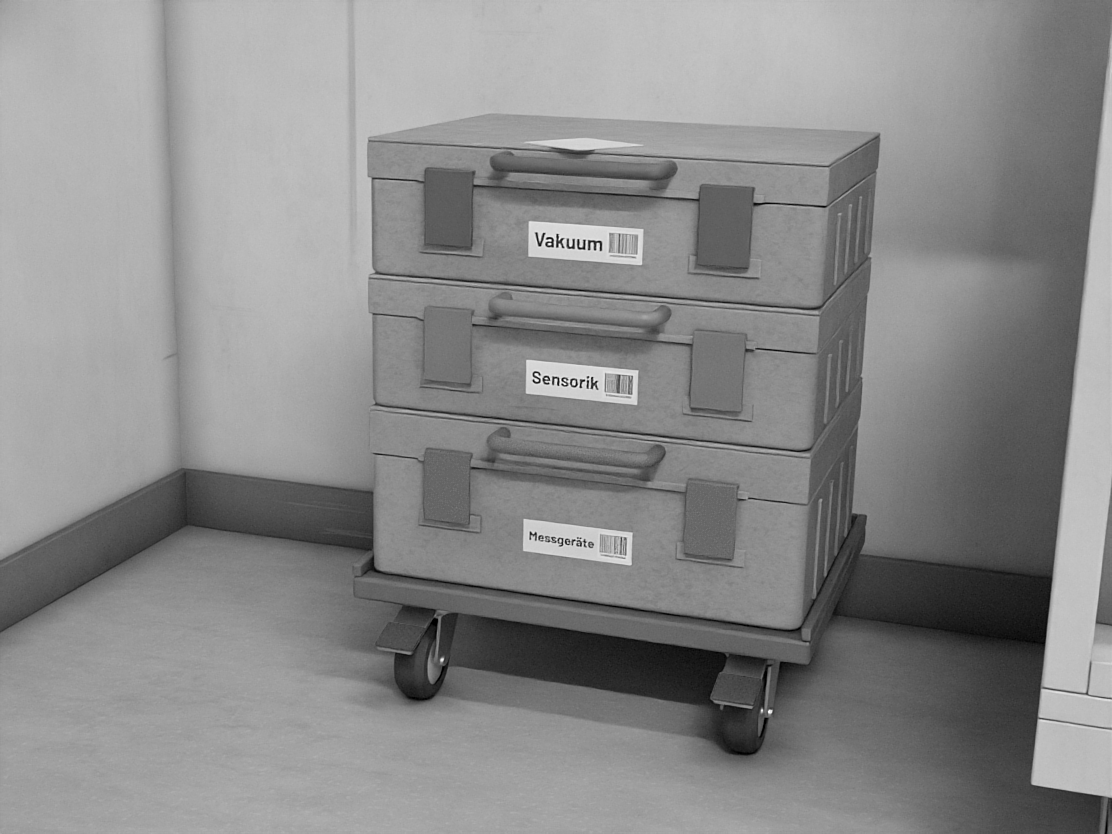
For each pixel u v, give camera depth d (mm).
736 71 1673
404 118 1801
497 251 1398
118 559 1866
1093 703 1099
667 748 1451
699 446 1383
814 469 1379
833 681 1598
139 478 1913
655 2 1683
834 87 1645
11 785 1360
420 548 1491
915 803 1363
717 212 1319
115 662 1606
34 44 1645
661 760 1429
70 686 1550
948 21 1596
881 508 1733
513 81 1751
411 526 1488
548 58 1733
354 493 1920
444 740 1457
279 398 1936
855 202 1450
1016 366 1653
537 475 1436
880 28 1618
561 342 1399
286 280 1895
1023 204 1614
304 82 1829
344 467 1930
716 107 1688
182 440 1993
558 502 1436
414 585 1489
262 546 1939
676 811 1342
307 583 1824
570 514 1435
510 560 1464
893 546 1739
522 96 1752
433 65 1776
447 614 1534
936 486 1709
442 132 1466
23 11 1623
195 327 1949
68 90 1707
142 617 1719
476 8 1745
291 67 1830
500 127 1527
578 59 1723
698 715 1518
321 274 1879
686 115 1700
